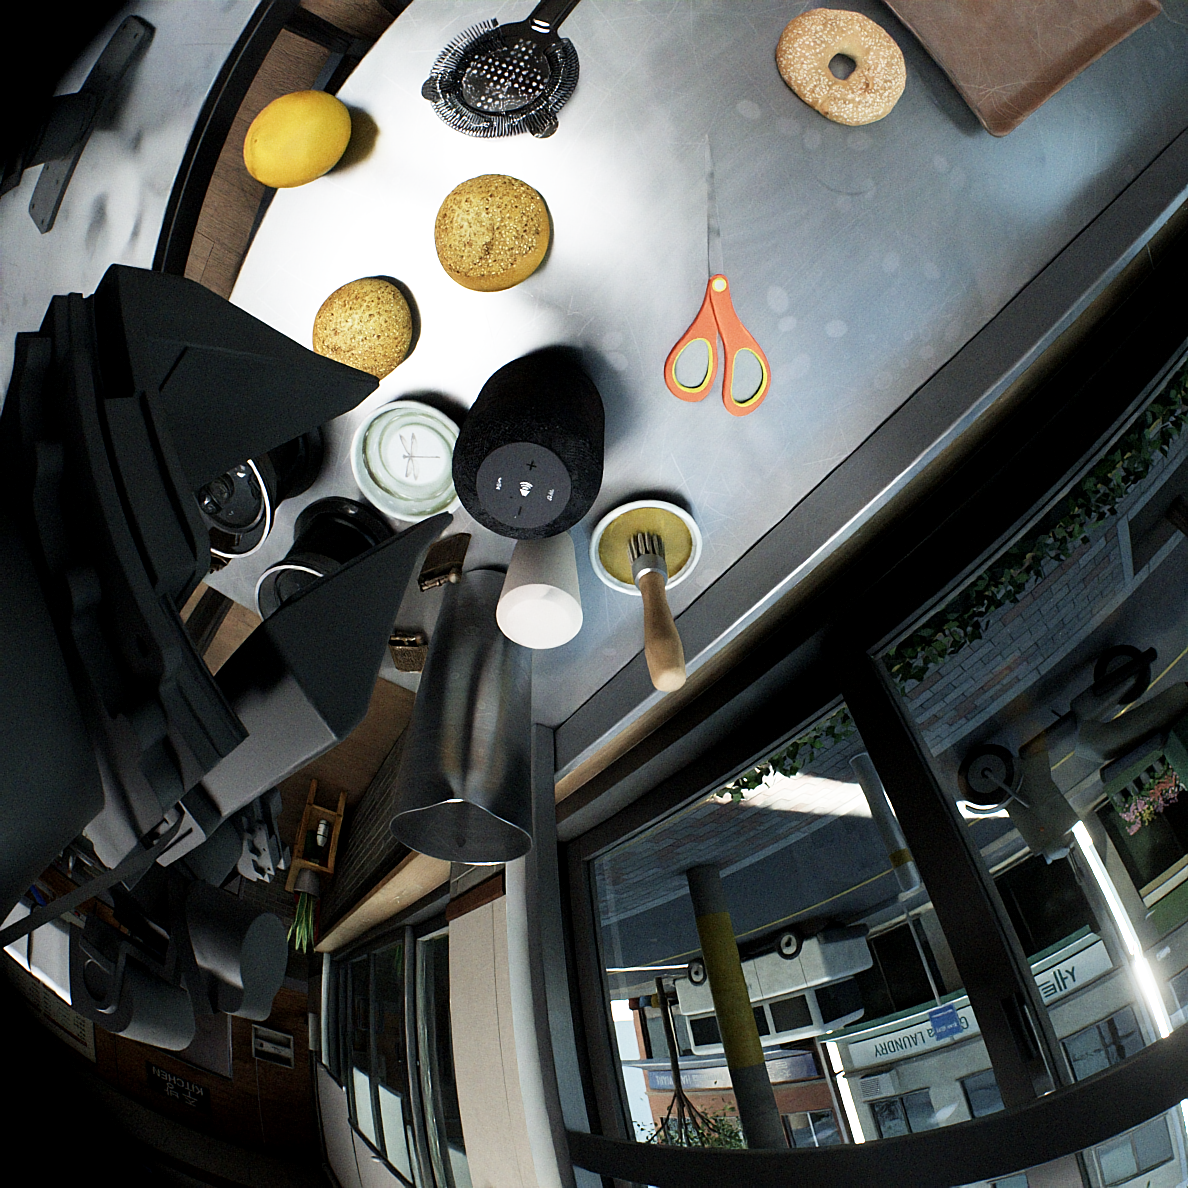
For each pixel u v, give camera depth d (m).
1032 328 0.300
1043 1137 0.073
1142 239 0.235
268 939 0.145
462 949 0.708
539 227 0.233
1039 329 0.295
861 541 0.532
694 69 0.199
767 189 0.259
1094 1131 0.059
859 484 0.377
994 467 0.460
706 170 0.242
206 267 0.636
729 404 0.347
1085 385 0.403
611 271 0.279
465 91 0.178
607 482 0.376
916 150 0.245
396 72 0.154
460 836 0.299
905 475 0.350
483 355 0.294
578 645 0.479
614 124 0.216
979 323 0.339
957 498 0.483
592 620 0.462
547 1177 0.314
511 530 0.259
